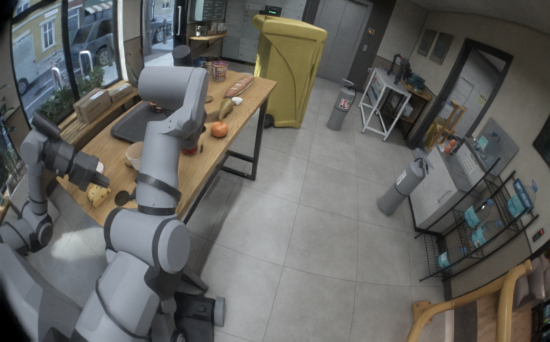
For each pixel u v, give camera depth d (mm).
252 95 1014
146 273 172
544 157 529
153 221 210
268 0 3009
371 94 3960
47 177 869
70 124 1122
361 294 1210
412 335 679
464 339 768
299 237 1495
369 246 1542
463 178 1375
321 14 3483
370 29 3350
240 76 1183
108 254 174
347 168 2232
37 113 146
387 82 2380
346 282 1274
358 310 1111
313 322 1018
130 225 195
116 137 583
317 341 914
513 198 712
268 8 3131
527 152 743
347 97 2408
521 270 355
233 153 1639
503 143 1050
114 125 596
